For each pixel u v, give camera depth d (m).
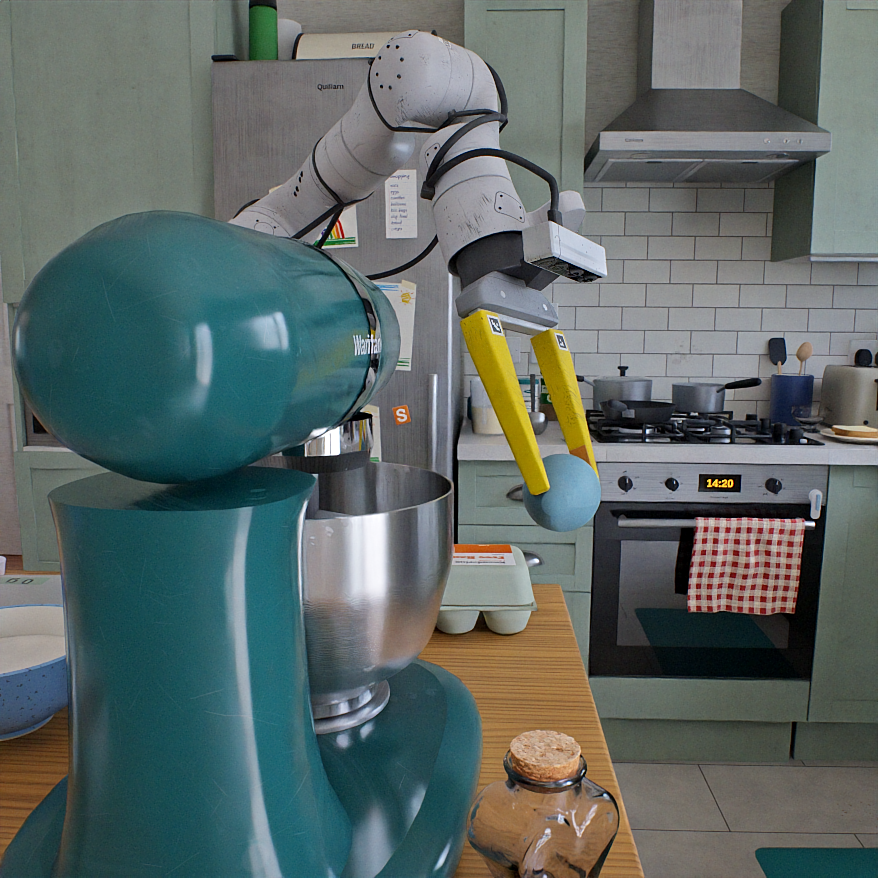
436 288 1.895
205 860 0.327
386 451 1.961
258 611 0.331
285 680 0.349
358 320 0.426
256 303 0.309
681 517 2.021
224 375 0.295
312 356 0.349
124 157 1.978
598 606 2.069
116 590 0.317
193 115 1.946
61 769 0.520
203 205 1.977
